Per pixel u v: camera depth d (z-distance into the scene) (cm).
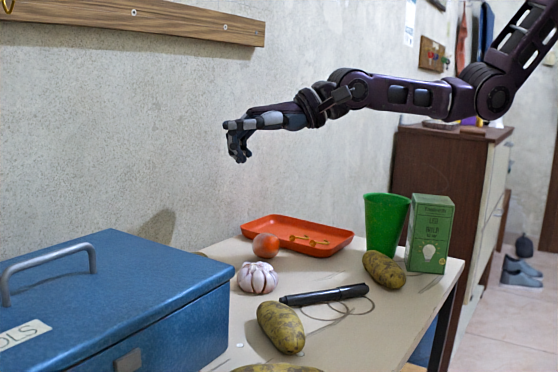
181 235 79.0
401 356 51.4
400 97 75.2
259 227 94.2
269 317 53.3
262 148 95.9
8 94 48.9
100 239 53.6
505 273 253.7
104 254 49.3
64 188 57.8
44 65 52.3
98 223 63.5
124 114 64.6
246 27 81.8
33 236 54.7
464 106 77.1
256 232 86.3
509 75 75.6
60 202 57.6
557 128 302.8
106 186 63.8
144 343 38.3
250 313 60.2
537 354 184.0
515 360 180.4
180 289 42.7
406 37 164.1
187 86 74.5
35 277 41.8
